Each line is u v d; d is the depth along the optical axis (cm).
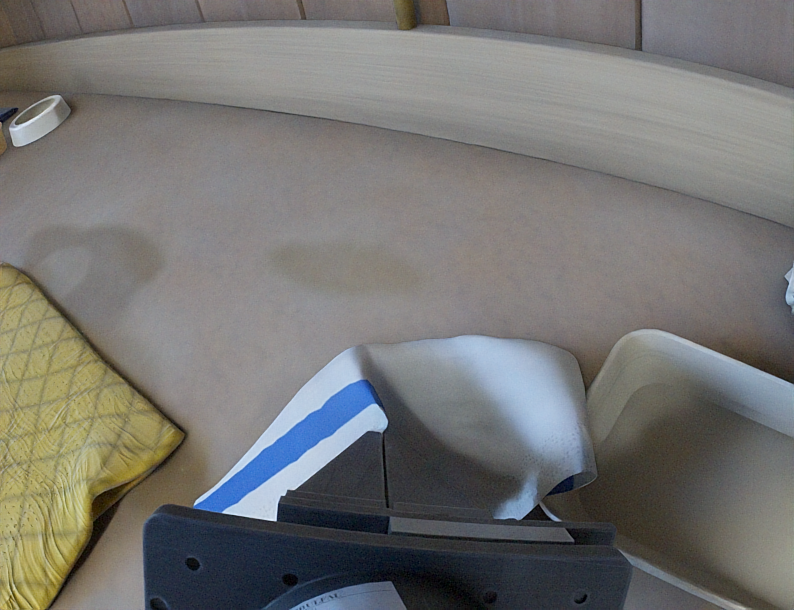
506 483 23.5
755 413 24.5
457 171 42.8
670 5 30.5
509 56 37.6
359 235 39.5
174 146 54.9
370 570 11.2
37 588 23.7
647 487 23.5
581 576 11.4
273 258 39.4
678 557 21.0
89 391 32.5
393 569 11.2
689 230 34.5
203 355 34.3
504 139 42.8
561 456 21.0
